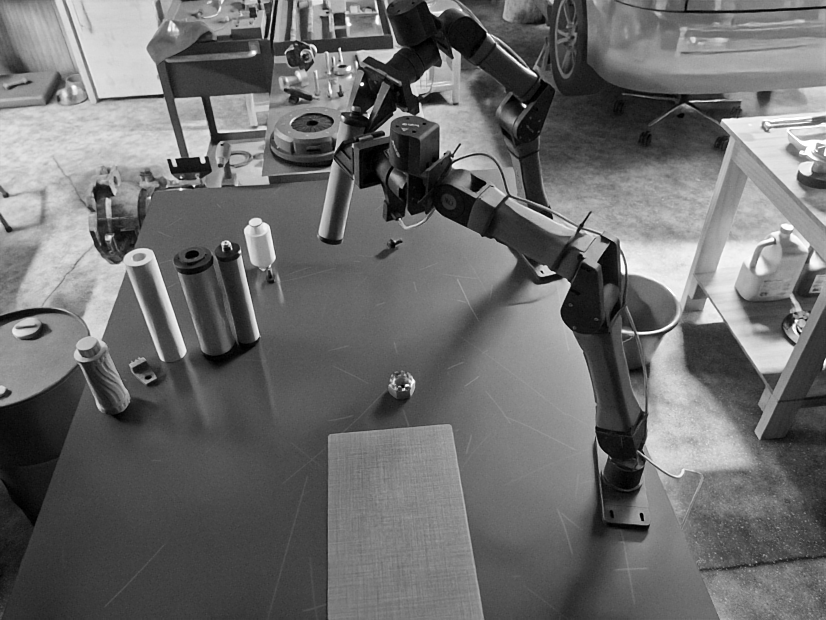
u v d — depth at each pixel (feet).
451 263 5.507
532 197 5.043
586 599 3.438
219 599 3.483
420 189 3.437
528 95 4.469
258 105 13.183
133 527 3.800
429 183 3.321
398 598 3.460
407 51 3.982
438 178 3.371
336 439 4.216
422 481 3.974
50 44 15.204
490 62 4.219
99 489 3.991
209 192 6.398
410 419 4.324
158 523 3.815
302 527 3.775
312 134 6.610
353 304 5.161
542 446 4.144
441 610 3.410
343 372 4.641
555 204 11.205
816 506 6.964
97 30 13.482
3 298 9.744
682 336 8.844
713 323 9.012
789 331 7.854
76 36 13.683
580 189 11.526
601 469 3.970
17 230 11.014
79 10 13.212
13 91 14.491
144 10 13.333
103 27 13.457
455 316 5.034
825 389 7.252
